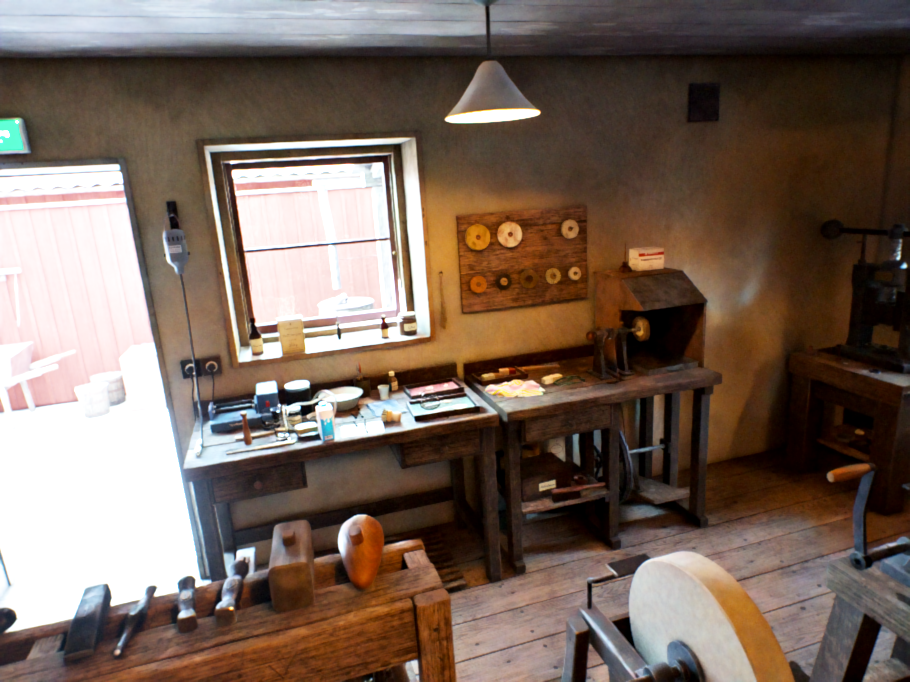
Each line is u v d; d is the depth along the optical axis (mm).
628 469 3082
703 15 2446
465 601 2802
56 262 5756
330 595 854
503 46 2765
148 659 756
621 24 2503
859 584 1687
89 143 2540
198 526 3044
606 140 3232
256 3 1929
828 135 3655
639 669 1378
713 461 3965
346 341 3174
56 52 2361
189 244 2741
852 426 3840
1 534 3144
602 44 2860
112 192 7653
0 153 2436
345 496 3245
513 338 3332
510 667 2403
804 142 3614
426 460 2665
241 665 767
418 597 838
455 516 3399
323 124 2796
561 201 3234
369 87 2819
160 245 2707
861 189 3823
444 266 3122
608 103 3189
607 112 3198
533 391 2946
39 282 5758
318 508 3215
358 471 3235
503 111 2219
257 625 803
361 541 878
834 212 3800
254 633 789
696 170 3437
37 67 2430
